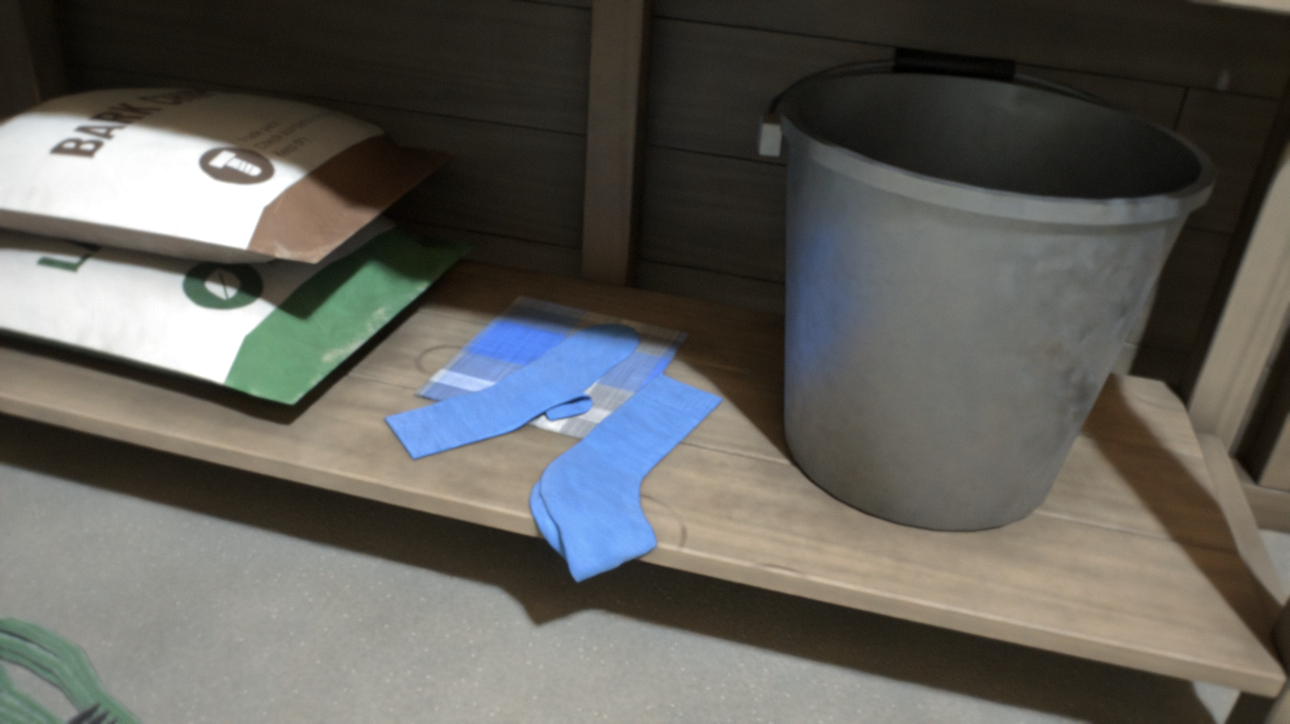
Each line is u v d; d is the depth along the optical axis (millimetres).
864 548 664
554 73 949
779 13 873
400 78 991
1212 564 671
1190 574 661
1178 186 642
